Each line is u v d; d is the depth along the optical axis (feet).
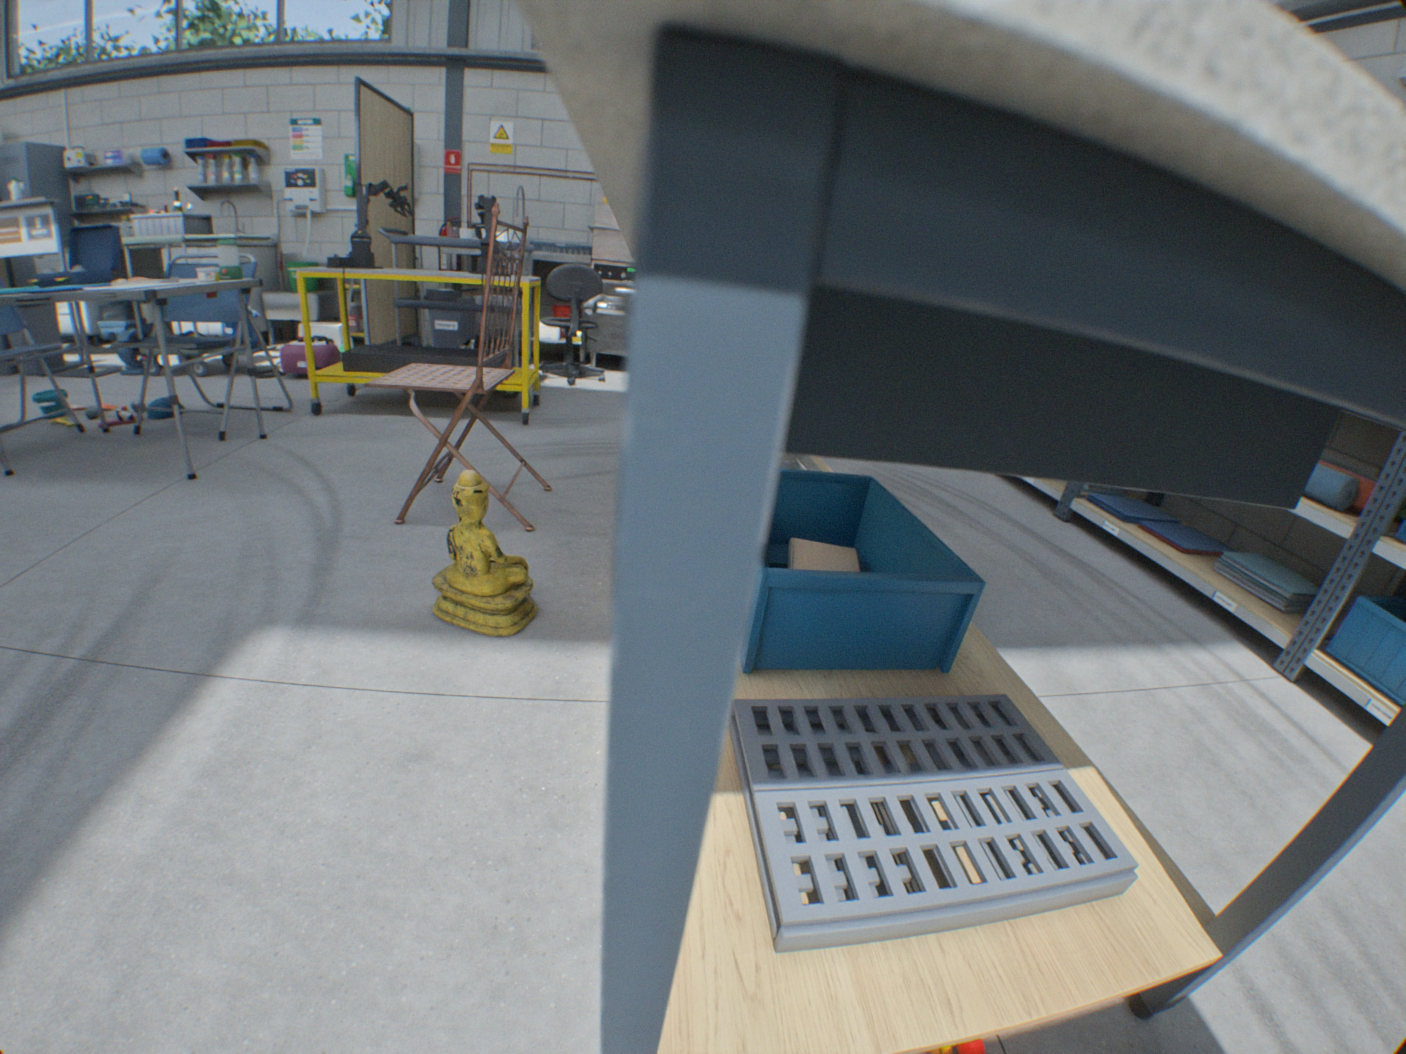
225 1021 1.582
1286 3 4.915
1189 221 0.426
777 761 2.376
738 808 2.226
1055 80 0.309
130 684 2.968
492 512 5.998
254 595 4.053
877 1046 1.423
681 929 0.833
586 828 2.724
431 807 2.688
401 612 4.164
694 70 0.342
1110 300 0.456
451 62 12.712
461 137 13.616
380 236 11.887
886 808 2.124
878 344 1.027
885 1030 1.468
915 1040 1.439
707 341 0.428
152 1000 1.551
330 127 12.996
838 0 0.270
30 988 1.388
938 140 0.386
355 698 3.283
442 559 4.968
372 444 7.557
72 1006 1.406
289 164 13.243
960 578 2.913
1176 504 7.869
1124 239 0.431
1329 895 2.389
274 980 1.776
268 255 13.822
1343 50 4.577
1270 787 3.238
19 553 3.916
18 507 4.614
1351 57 4.502
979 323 1.026
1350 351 0.503
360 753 2.912
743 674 3.035
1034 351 1.062
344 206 13.909
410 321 14.342
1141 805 3.112
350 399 9.641
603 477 7.370
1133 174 0.405
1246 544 6.653
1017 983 1.601
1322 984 1.915
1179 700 4.163
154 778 2.443
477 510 3.790
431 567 4.818
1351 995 1.824
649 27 0.337
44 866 1.837
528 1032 1.823
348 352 8.468
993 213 0.414
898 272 0.430
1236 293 0.461
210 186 12.647
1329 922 2.229
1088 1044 1.847
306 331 7.963
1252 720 3.947
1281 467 1.275
